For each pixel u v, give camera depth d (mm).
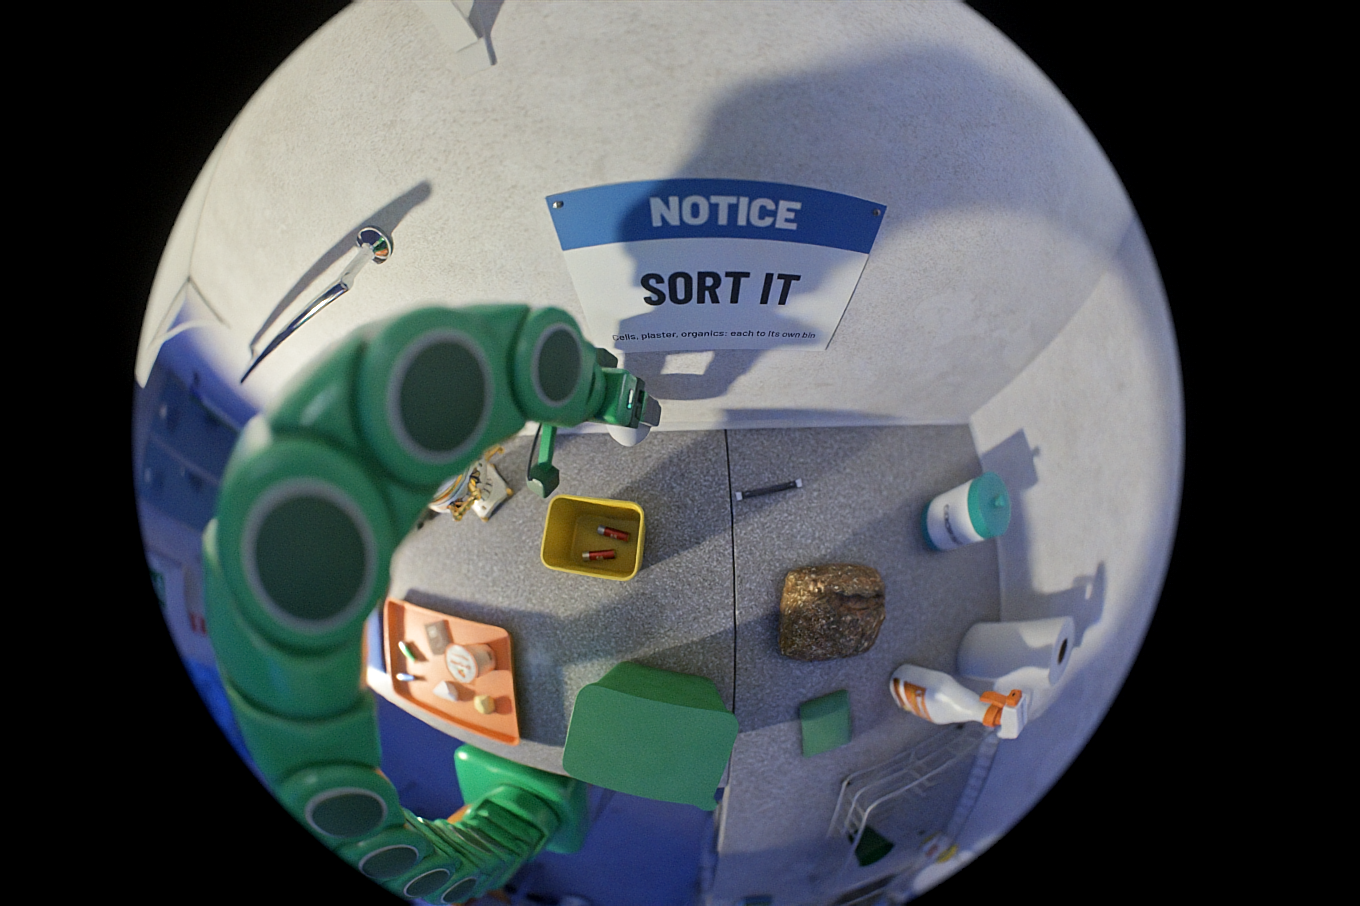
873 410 465
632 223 207
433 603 407
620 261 241
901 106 76
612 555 422
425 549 453
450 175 143
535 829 193
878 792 171
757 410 479
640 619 393
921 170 116
